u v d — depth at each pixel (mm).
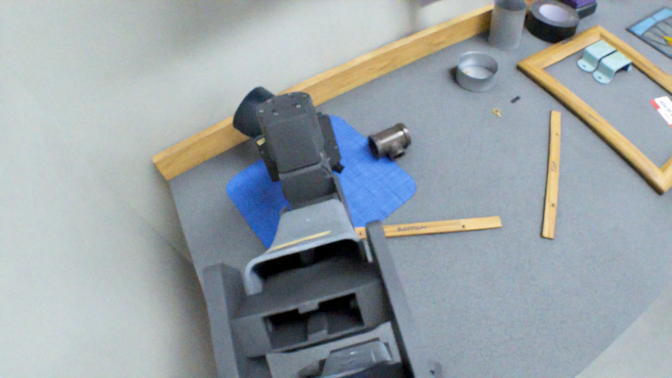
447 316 521
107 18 495
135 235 719
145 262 702
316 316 168
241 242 636
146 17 528
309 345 185
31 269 344
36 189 424
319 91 771
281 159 387
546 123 691
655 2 902
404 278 563
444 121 726
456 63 818
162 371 527
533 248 557
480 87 751
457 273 555
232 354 138
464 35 852
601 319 475
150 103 637
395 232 601
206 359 738
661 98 688
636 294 483
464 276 551
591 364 1150
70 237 464
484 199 619
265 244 627
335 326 158
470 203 619
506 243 569
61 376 305
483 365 474
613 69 709
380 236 154
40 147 477
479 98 749
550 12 855
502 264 552
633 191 580
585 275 517
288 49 704
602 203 579
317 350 520
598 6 905
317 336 150
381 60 790
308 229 269
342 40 748
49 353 306
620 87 721
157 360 533
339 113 775
